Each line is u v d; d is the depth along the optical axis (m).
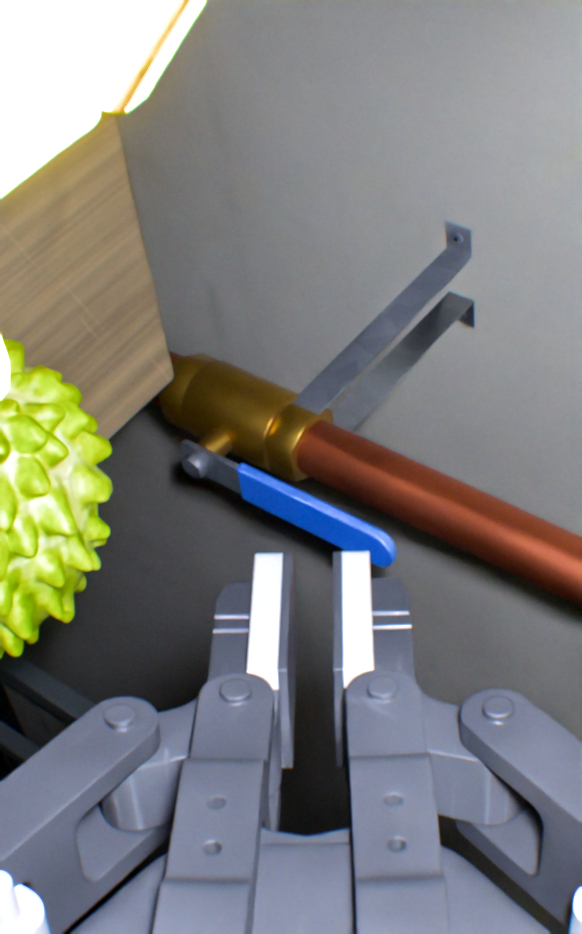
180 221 0.902
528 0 0.617
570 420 0.792
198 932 0.180
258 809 0.202
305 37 0.723
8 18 0.062
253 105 0.785
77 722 0.228
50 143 0.060
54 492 0.437
